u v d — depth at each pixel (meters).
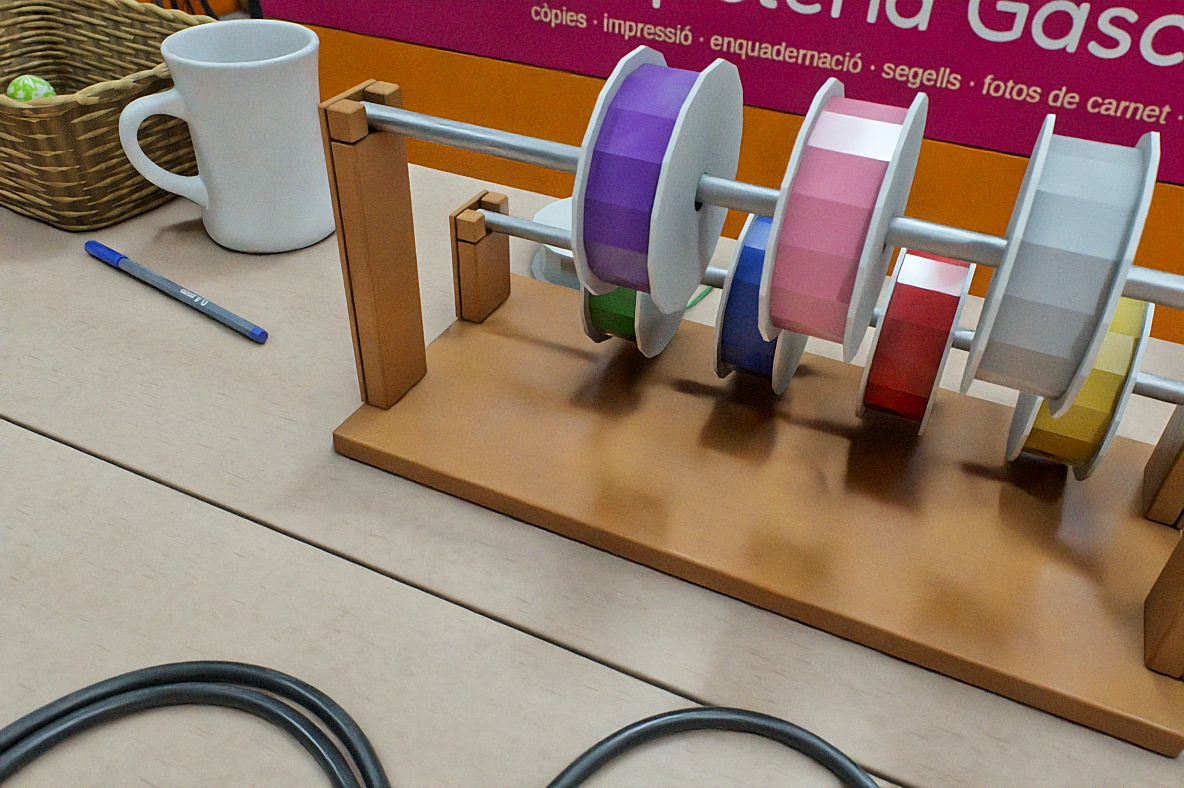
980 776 0.320
